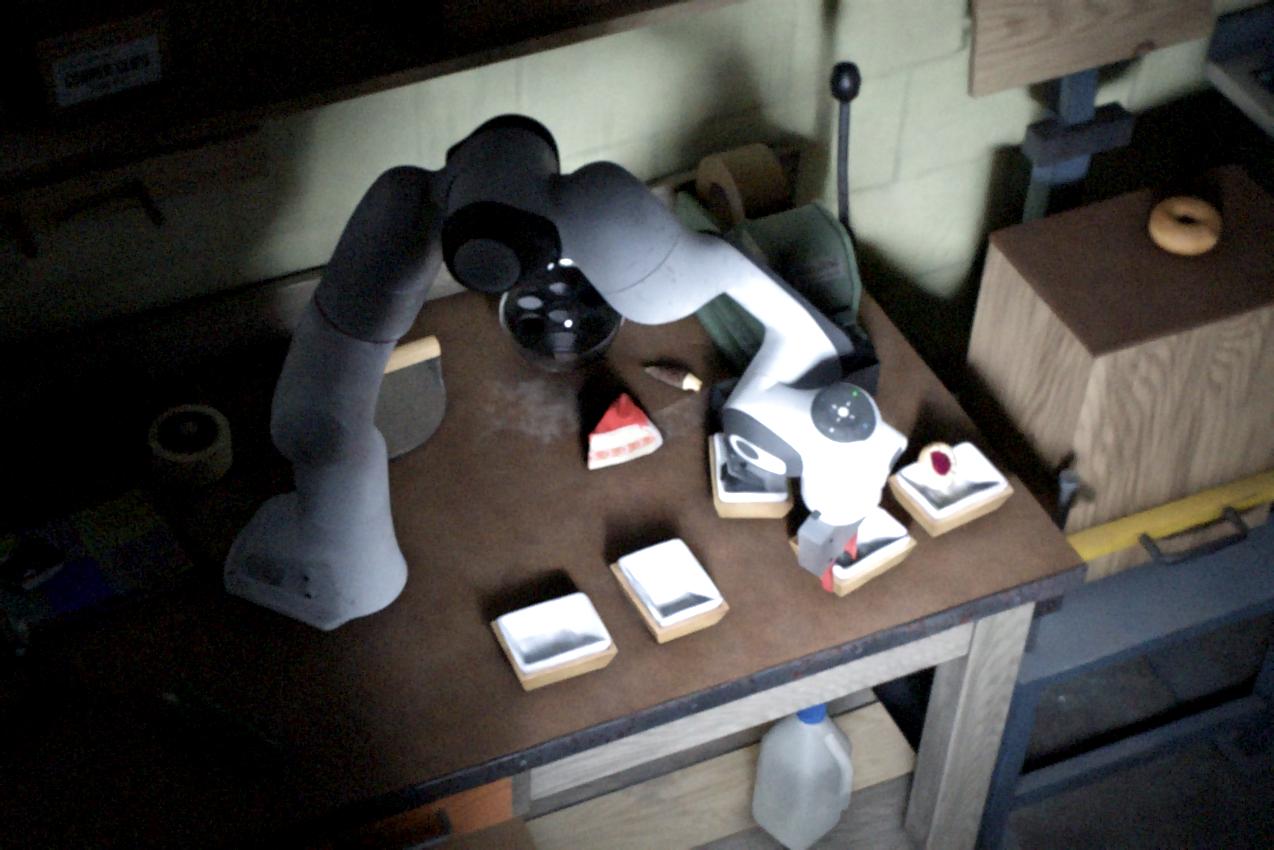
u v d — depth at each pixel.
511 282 2.271
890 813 3.295
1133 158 3.557
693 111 3.132
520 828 3.250
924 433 2.948
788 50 3.122
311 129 2.901
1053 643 3.213
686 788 3.331
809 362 2.453
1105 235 3.078
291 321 3.067
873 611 2.738
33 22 2.450
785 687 2.803
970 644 2.899
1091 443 3.053
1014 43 3.017
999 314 3.125
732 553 2.806
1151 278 3.015
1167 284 3.007
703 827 3.282
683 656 2.692
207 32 2.609
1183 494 3.227
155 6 2.468
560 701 2.647
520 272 2.262
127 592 2.751
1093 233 3.081
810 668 2.706
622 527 2.838
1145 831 3.565
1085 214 3.109
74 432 2.968
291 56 2.574
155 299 2.994
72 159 2.462
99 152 2.469
